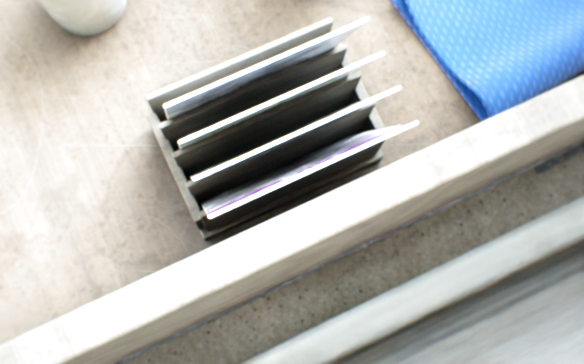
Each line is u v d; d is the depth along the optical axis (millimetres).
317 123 368
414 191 358
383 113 536
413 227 1392
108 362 480
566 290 826
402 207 382
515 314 828
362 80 541
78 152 520
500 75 525
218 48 543
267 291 1133
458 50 544
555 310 723
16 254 501
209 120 477
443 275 934
